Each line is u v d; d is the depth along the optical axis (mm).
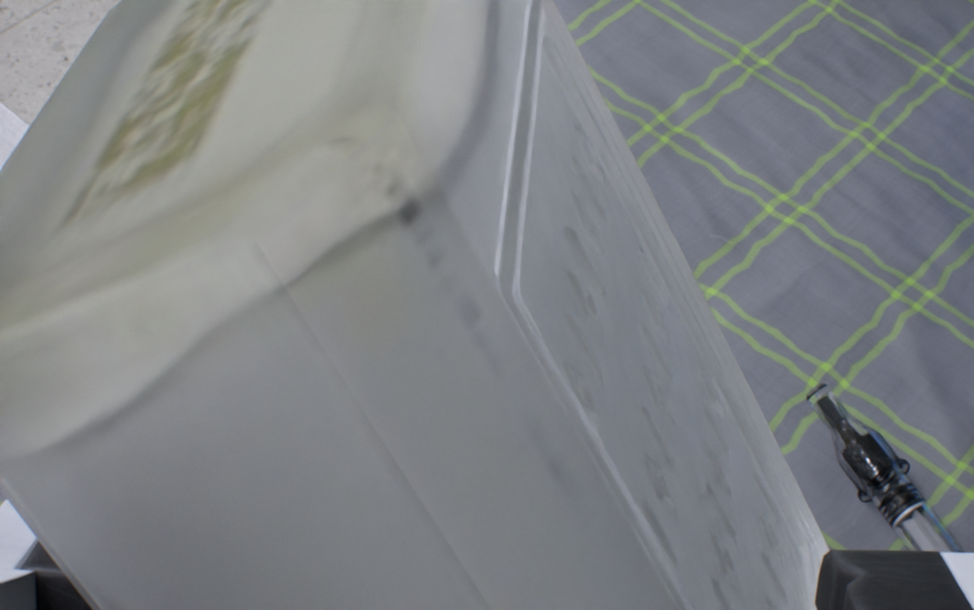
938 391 438
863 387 435
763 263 460
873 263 464
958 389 439
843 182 484
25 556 131
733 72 509
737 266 458
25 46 1793
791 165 486
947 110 509
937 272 465
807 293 455
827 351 442
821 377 436
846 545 404
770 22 526
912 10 538
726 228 467
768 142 491
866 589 135
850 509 410
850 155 491
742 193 476
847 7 535
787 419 426
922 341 448
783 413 427
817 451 421
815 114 501
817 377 436
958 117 507
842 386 435
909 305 456
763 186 479
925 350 446
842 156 490
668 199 472
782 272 459
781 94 505
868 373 439
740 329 444
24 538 134
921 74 518
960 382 440
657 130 489
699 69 508
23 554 131
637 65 506
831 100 506
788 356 439
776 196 477
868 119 502
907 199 482
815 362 439
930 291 460
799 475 415
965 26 536
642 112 493
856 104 506
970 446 426
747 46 517
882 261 465
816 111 502
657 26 519
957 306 458
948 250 471
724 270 457
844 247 467
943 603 133
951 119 506
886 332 449
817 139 494
